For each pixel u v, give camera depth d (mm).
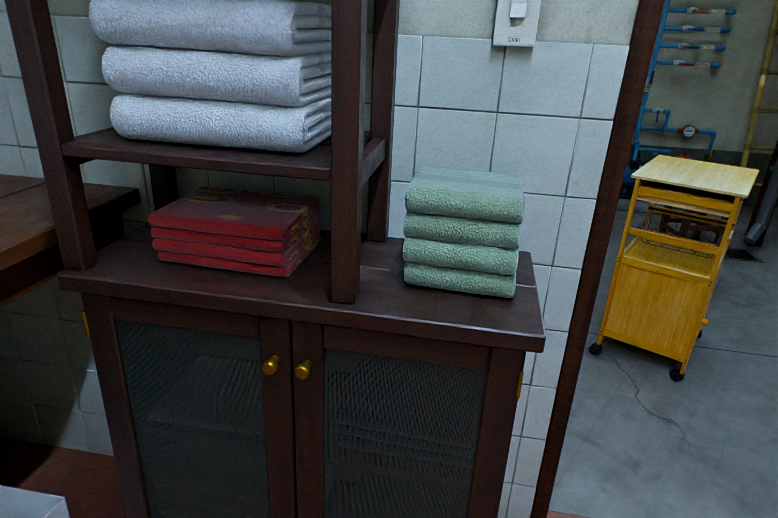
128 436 1069
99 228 1130
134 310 942
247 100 816
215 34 771
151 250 1025
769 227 3836
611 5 930
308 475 1024
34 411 1582
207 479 1090
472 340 824
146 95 860
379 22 950
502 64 995
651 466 1658
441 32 993
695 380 2084
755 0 3785
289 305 858
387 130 1021
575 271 1122
